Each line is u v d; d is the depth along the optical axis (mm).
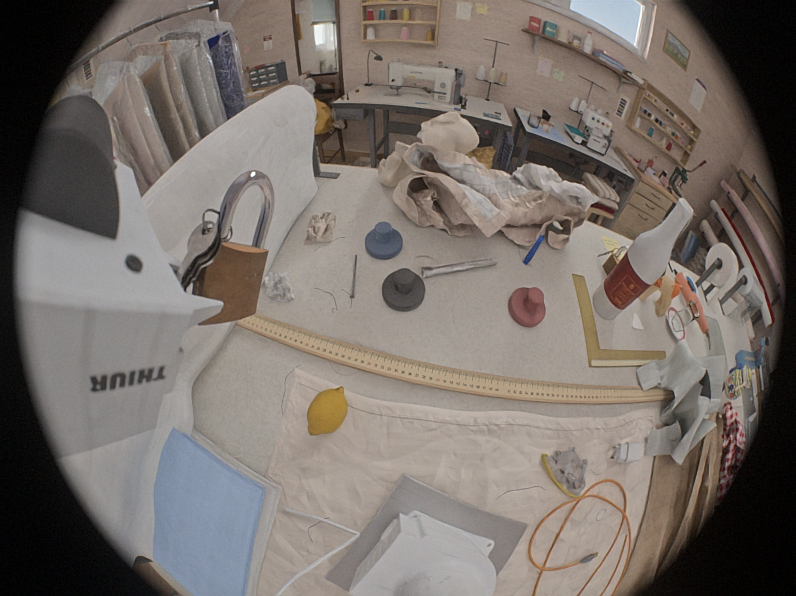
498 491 241
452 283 436
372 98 1460
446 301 415
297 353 356
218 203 272
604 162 1185
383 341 374
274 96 353
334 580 150
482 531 198
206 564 96
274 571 148
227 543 132
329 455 273
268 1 1080
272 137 341
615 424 269
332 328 383
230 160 275
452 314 402
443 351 366
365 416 308
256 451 263
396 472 264
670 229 217
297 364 346
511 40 1172
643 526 119
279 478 244
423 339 377
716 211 914
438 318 397
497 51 1282
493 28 1141
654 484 168
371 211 539
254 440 272
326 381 333
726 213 821
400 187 477
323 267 450
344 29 1356
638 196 1254
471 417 307
